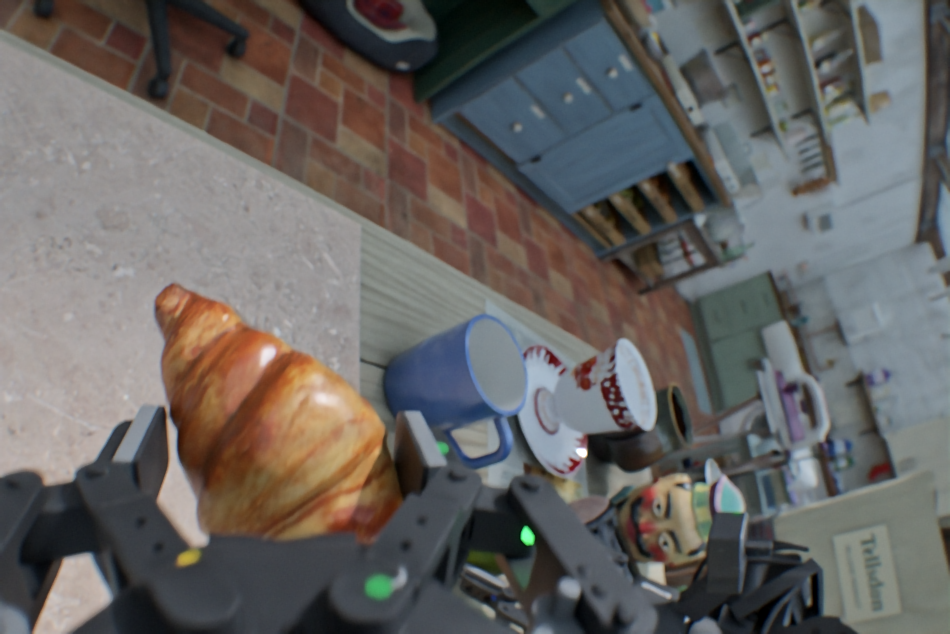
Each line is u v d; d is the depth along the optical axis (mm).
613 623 93
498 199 2521
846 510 824
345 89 1830
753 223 4046
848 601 769
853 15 2014
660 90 2113
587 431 581
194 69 1299
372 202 1758
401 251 525
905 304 4352
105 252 287
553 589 112
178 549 86
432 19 2126
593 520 517
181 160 349
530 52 1985
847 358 4613
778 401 1343
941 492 3551
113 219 296
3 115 246
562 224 3092
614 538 520
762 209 3872
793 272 4848
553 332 737
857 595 762
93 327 270
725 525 326
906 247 4446
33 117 262
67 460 237
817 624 286
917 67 2486
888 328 4418
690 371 4510
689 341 4804
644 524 601
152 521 91
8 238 239
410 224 1891
